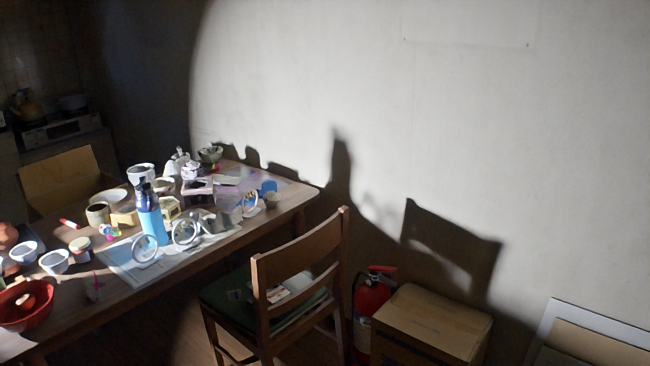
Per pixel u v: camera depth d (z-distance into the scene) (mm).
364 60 1296
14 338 869
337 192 1599
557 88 939
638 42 777
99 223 1358
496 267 1238
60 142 2741
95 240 1305
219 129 2002
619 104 852
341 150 1506
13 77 2775
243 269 1594
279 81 1594
